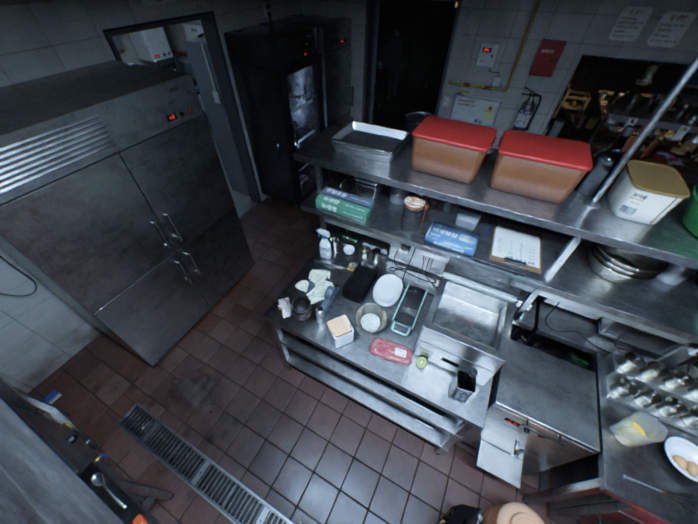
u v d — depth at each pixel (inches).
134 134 65.37
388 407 80.82
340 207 63.74
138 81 67.75
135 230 72.70
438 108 138.41
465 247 55.42
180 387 92.78
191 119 76.27
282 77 108.20
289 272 125.77
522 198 47.77
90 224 63.51
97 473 50.04
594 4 96.03
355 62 142.85
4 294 77.04
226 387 92.62
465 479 76.00
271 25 118.14
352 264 82.32
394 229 61.89
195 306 99.94
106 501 47.65
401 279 79.33
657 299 48.96
